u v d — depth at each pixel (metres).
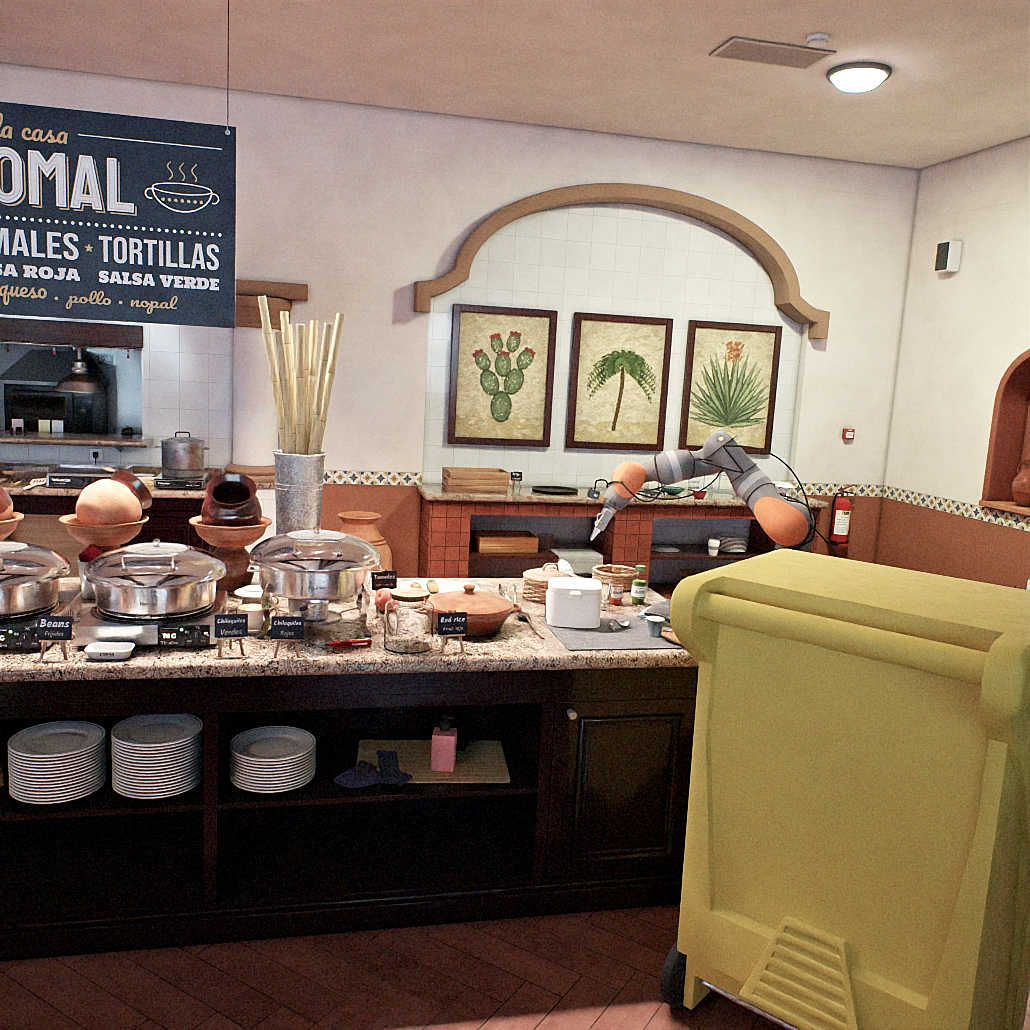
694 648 2.411
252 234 6.480
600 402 7.319
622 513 6.935
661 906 3.207
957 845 2.115
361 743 3.323
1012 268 6.523
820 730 2.301
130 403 9.931
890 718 2.185
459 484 6.703
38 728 2.904
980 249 6.832
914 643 2.023
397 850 3.251
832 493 7.813
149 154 3.279
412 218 6.702
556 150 6.851
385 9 4.726
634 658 2.984
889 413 7.816
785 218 7.332
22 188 3.208
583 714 3.050
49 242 3.253
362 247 6.657
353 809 3.412
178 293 3.373
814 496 7.784
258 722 3.282
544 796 3.068
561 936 3.006
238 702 2.780
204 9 4.859
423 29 4.979
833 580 2.431
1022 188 6.445
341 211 6.586
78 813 2.739
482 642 3.027
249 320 6.423
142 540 6.138
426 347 6.872
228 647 2.835
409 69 5.667
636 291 7.262
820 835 2.330
